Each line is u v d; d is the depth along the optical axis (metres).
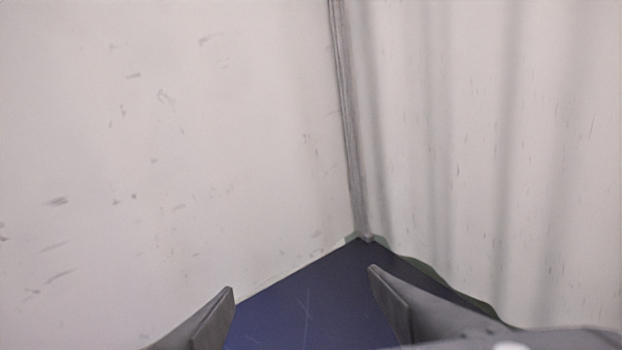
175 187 0.743
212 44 0.691
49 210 0.642
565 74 0.494
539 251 0.620
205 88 0.705
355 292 0.845
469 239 0.731
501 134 0.600
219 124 0.740
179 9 0.643
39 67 0.573
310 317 0.805
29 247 0.642
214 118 0.730
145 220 0.719
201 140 0.727
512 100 0.556
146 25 0.628
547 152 0.550
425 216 0.830
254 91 0.755
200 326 0.144
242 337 0.788
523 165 0.578
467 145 0.654
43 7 0.552
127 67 0.639
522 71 0.527
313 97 0.836
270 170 0.827
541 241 0.610
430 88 0.681
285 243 0.909
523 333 0.081
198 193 0.763
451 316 0.111
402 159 0.811
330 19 0.803
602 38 0.442
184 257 0.795
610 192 0.503
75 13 0.576
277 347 0.754
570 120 0.505
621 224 0.511
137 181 0.693
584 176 0.512
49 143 0.612
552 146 0.541
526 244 0.630
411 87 0.726
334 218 0.974
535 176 0.575
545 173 0.564
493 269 0.719
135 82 0.652
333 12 0.771
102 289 0.727
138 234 0.718
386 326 0.756
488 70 0.579
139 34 0.630
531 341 0.078
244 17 0.702
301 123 0.827
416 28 0.667
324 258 0.956
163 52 0.651
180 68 0.670
